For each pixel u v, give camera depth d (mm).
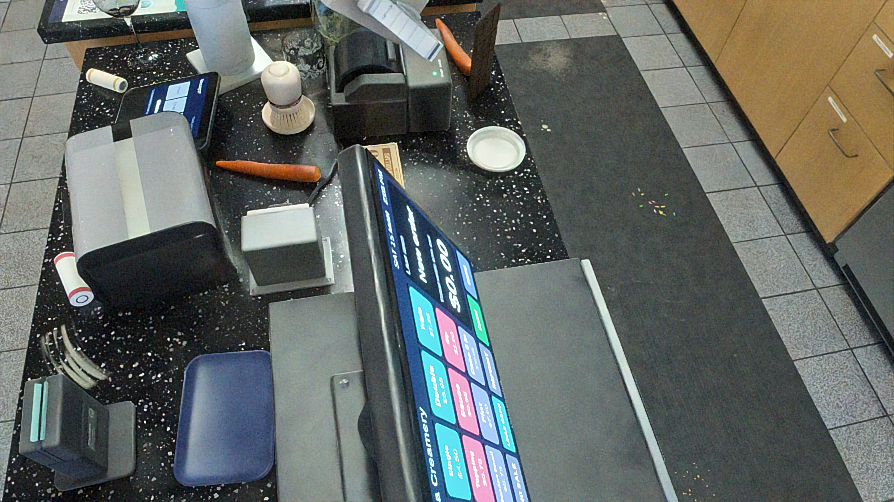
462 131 1055
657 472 655
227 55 1049
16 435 738
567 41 2418
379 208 470
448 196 976
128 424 742
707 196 2015
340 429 651
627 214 1955
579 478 644
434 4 1237
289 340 716
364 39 971
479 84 1084
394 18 489
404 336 417
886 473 1533
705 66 2382
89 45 1167
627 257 1864
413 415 381
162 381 787
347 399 669
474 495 420
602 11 2539
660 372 1661
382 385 388
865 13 1544
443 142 1039
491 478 465
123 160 817
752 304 1792
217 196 955
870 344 1741
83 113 1041
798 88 1827
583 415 682
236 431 754
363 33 980
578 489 638
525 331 736
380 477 363
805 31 1762
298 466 638
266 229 805
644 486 642
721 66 2189
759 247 1911
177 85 1037
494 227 946
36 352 799
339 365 702
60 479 702
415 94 964
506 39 2410
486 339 609
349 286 878
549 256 922
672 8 2581
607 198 1986
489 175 1003
